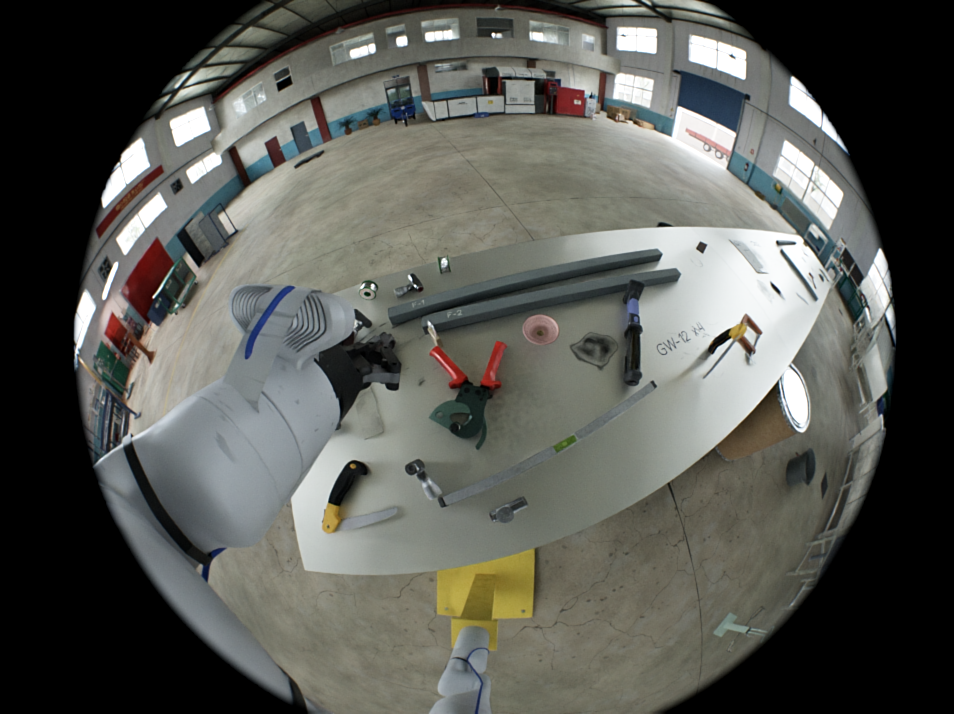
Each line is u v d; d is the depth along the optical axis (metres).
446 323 0.735
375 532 0.461
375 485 0.526
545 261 0.904
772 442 0.699
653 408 0.585
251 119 5.387
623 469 0.512
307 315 0.111
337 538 0.443
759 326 0.693
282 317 0.100
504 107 7.172
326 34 3.646
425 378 0.678
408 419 0.618
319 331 0.113
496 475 0.492
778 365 0.582
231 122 5.075
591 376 0.652
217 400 0.062
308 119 8.121
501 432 0.590
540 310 0.780
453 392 0.653
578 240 0.974
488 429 0.596
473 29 6.138
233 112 4.603
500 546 0.444
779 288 0.826
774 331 0.671
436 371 0.688
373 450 0.575
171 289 2.838
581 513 0.469
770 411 0.709
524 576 0.913
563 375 0.659
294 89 5.457
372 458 0.563
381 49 6.099
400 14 4.200
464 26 5.867
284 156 9.252
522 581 0.897
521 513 0.484
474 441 0.582
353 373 0.176
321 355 0.145
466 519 0.482
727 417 0.530
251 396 0.077
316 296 0.114
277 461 0.076
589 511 0.469
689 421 0.549
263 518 0.056
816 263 1.139
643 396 0.557
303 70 5.191
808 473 0.592
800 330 0.654
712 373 0.615
